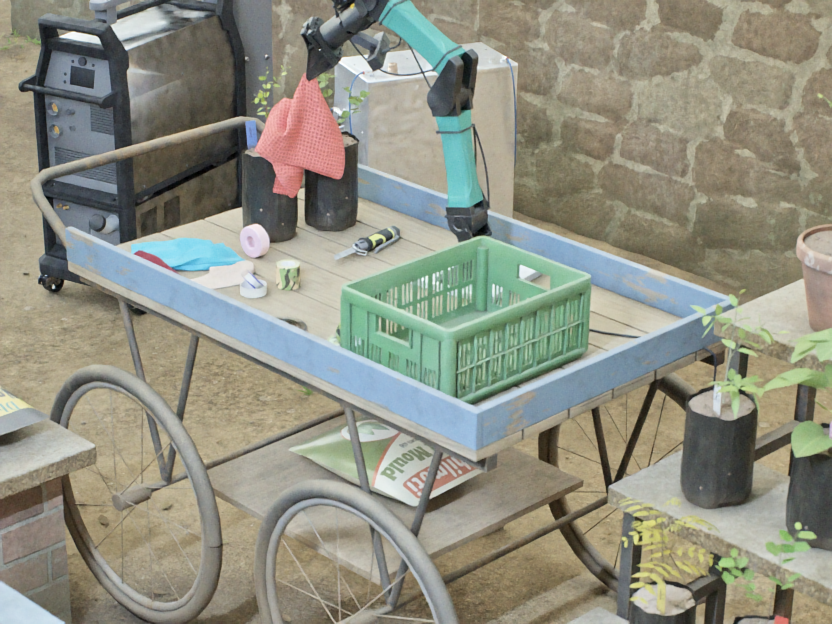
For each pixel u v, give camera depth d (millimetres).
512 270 4061
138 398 4244
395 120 5473
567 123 6573
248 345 4020
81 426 5395
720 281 6316
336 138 4410
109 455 5248
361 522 4264
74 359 5778
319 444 4431
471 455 3634
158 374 5695
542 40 6549
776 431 4113
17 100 7934
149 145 4704
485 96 5558
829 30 5745
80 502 5009
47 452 4202
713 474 3690
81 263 4364
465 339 3713
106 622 4525
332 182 4525
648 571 4762
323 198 4542
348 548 4166
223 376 5691
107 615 4552
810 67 5829
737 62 6007
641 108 6330
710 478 3697
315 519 4273
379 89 5414
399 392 3723
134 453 5260
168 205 6092
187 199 6169
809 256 3717
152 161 5965
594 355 3996
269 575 4111
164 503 5007
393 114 5462
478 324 3714
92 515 4961
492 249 4084
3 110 7829
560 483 4433
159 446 4447
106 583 4580
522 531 4921
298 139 4374
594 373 3799
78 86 5844
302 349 3894
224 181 6323
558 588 4684
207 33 6092
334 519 4274
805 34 5798
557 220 6755
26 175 7171
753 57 5968
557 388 3732
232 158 6345
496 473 4471
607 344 4046
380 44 4277
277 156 4354
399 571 3950
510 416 3659
